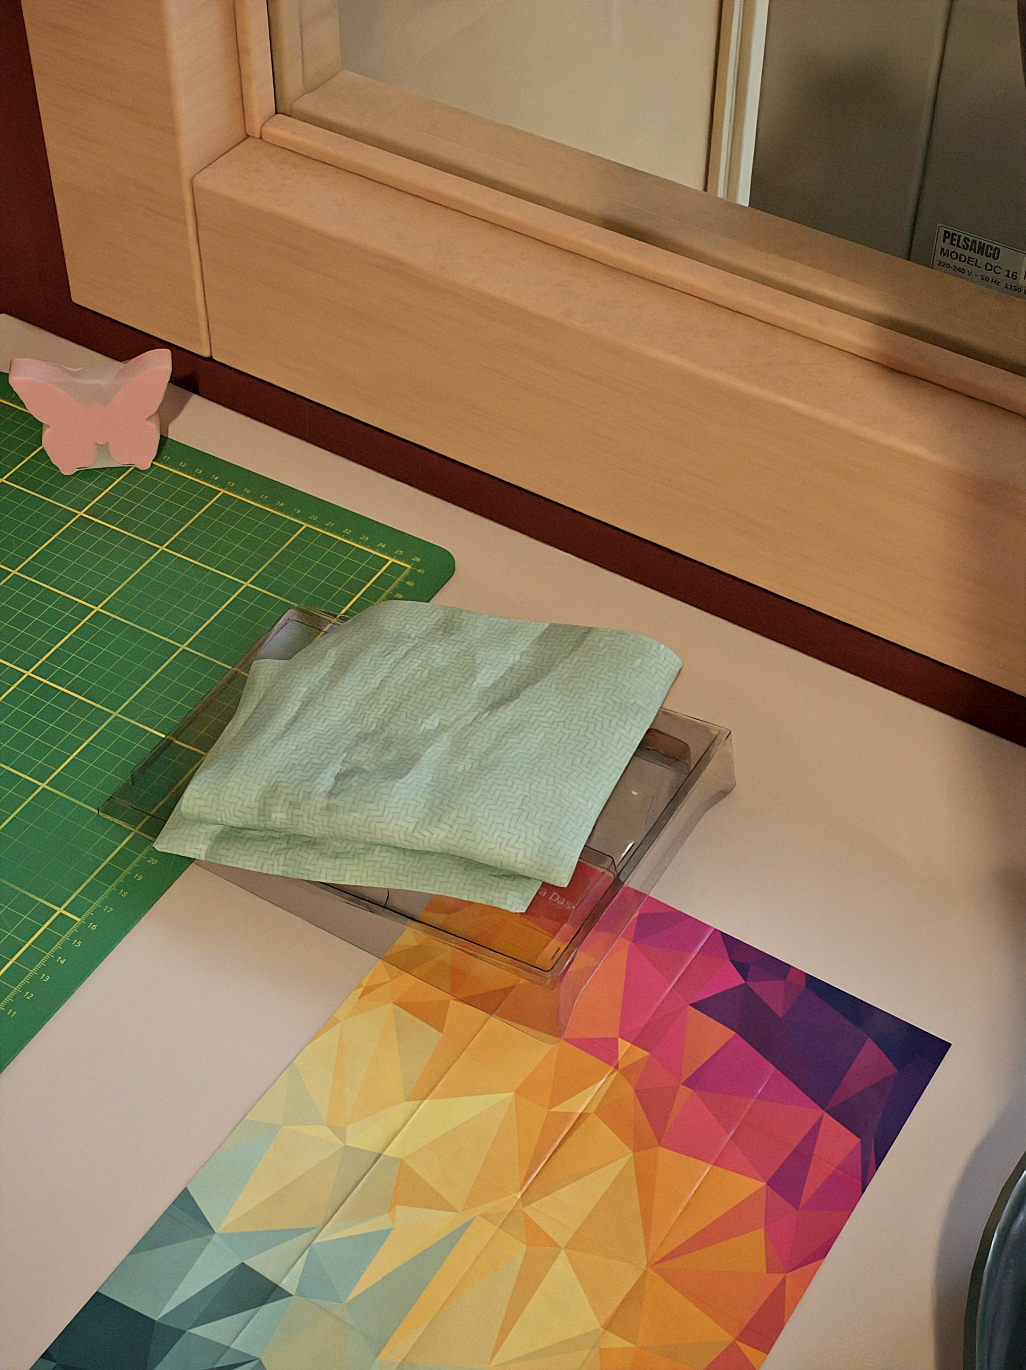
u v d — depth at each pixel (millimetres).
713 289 930
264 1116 786
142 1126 783
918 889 867
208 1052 807
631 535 1012
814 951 843
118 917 850
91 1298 732
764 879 870
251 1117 785
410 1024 816
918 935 850
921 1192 766
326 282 1001
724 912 857
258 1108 788
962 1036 815
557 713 850
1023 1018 821
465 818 811
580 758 832
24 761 910
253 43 997
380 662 891
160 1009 821
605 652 873
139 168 1024
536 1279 739
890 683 975
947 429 875
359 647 903
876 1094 794
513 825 808
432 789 823
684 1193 764
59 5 985
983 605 896
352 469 1057
